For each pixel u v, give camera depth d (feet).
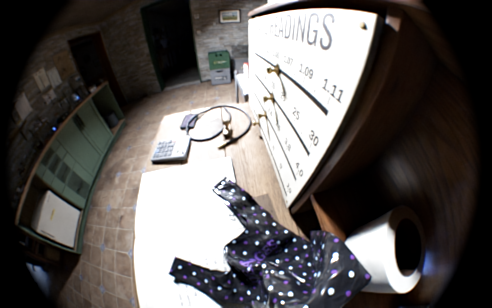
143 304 0.513
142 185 1.179
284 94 0.805
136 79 7.438
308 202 0.866
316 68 0.442
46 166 1.342
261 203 1.150
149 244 0.847
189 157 1.472
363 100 0.308
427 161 0.265
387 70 0.186
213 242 0.898
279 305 0.350
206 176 1.246
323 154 0.536
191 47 21.890
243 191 1.119
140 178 4.150
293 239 0.931
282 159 1.046
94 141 3.797
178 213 1.022
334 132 0.443
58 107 2.272
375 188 0.631
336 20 0.235
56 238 1.180
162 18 11.489
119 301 1.544
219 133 1.697
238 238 0.867
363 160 0.549
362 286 0.251
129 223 3.137
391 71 0.184
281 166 1.089
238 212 1.021
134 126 6.188
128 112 7.406
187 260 0.797
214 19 5.710
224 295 0.604
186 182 1.208
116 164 4.562
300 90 0.612
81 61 5.917
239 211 1.028
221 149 1.532
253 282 0.642
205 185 1.188
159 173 1.272
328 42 0.320
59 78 1.823
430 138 0.236
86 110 3.181
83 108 2.974
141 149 5.037
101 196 3.589
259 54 1.084
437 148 0.201
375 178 0.631
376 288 0.229
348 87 0.320
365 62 0.223
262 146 1.550
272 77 0.930
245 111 1.946
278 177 1.200
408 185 0.384
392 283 0.169
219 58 7.173
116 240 2.730
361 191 0.712
